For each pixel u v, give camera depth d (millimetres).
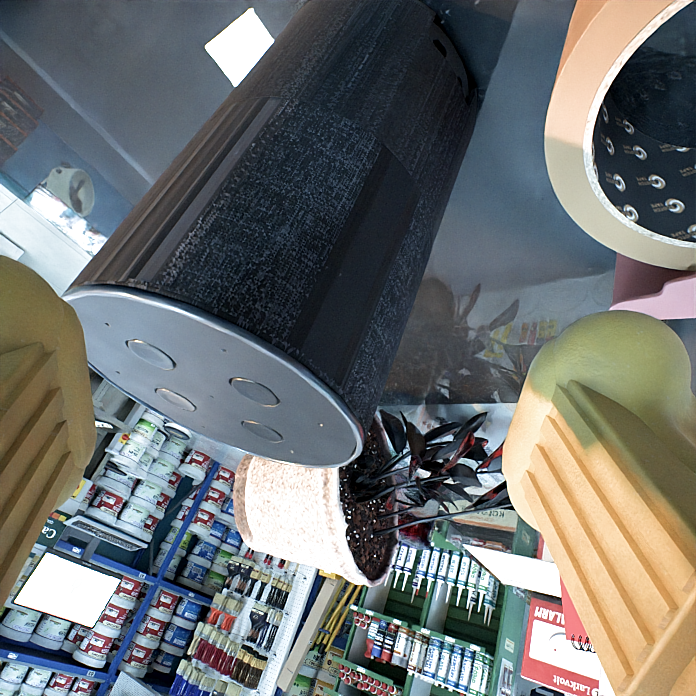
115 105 275
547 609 880
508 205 243
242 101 140
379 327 126
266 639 3612
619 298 188
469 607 3314
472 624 3245
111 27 235
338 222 120
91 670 4432
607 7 113
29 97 292
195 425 165
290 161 122
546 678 822
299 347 104
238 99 143
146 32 231
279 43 162
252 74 153
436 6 182
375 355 124
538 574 775
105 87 266
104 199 352
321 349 108
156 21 224
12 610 4379
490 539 744
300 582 3911
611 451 54
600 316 66
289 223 114
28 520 54
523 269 274
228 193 115
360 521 397
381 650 3104
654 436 55
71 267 2782
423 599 3525
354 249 121
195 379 129
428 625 3191
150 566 5172
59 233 2509
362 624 3279
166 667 5017
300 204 117
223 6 208
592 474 58
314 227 116
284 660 3589
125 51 243
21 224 2564
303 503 371
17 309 54
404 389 438
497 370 365
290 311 106
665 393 60
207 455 5471
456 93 170
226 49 224
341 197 123
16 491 51
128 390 158
